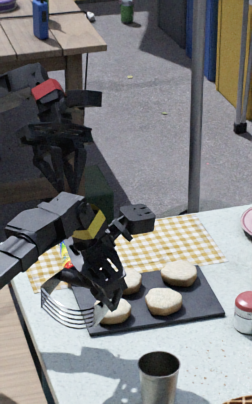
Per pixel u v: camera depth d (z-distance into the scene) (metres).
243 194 3.991
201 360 1.904
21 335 2.129
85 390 1.833
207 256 2.198
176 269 2.098
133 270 2.097
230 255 2.203
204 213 2.349
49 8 3.552
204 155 4.262
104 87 4.838
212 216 2.338
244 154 4.270
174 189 4.024
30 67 1.847
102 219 1.625
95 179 3.816
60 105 1.818
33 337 1.973
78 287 2.087
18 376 2.018
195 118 3.450
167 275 2.084
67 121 1.822
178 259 2.189
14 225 1.556
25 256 1.506
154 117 4.565
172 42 5.317
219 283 2.115
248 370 1.879
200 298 2.055
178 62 5.092
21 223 1.557
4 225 3.800
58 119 1.811
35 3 3.263
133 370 1.880
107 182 3.803
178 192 4.004
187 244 2.238
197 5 3.264
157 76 4.946
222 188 4.030
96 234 1.622
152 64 5.071
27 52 3.214
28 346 2.316
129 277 2.075
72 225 1.581
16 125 4.500
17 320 2.173
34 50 3.227
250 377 1.862
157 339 1.958
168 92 4.790
